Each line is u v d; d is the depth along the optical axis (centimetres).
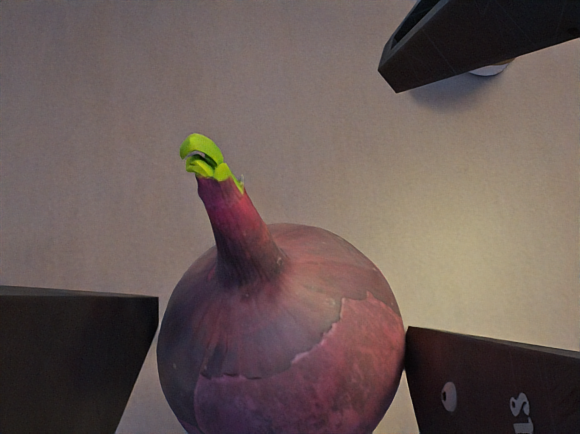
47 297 6.9
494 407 8.6
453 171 33.1
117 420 11.3
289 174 32.2
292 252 12.9
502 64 35.4
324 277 12.6
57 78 34.7
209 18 38.2
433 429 11.3
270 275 11.8
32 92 34.0
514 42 5.5
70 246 29.1
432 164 33.2
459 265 30.0
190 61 36.1
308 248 13.2
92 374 9.2
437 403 11.3
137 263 28.9
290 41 37.6
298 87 35.6
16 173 31.1
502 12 5.3
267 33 37.9
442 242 30.6
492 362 8.9
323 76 36.2
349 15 39.3
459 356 10.4
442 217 31.4
